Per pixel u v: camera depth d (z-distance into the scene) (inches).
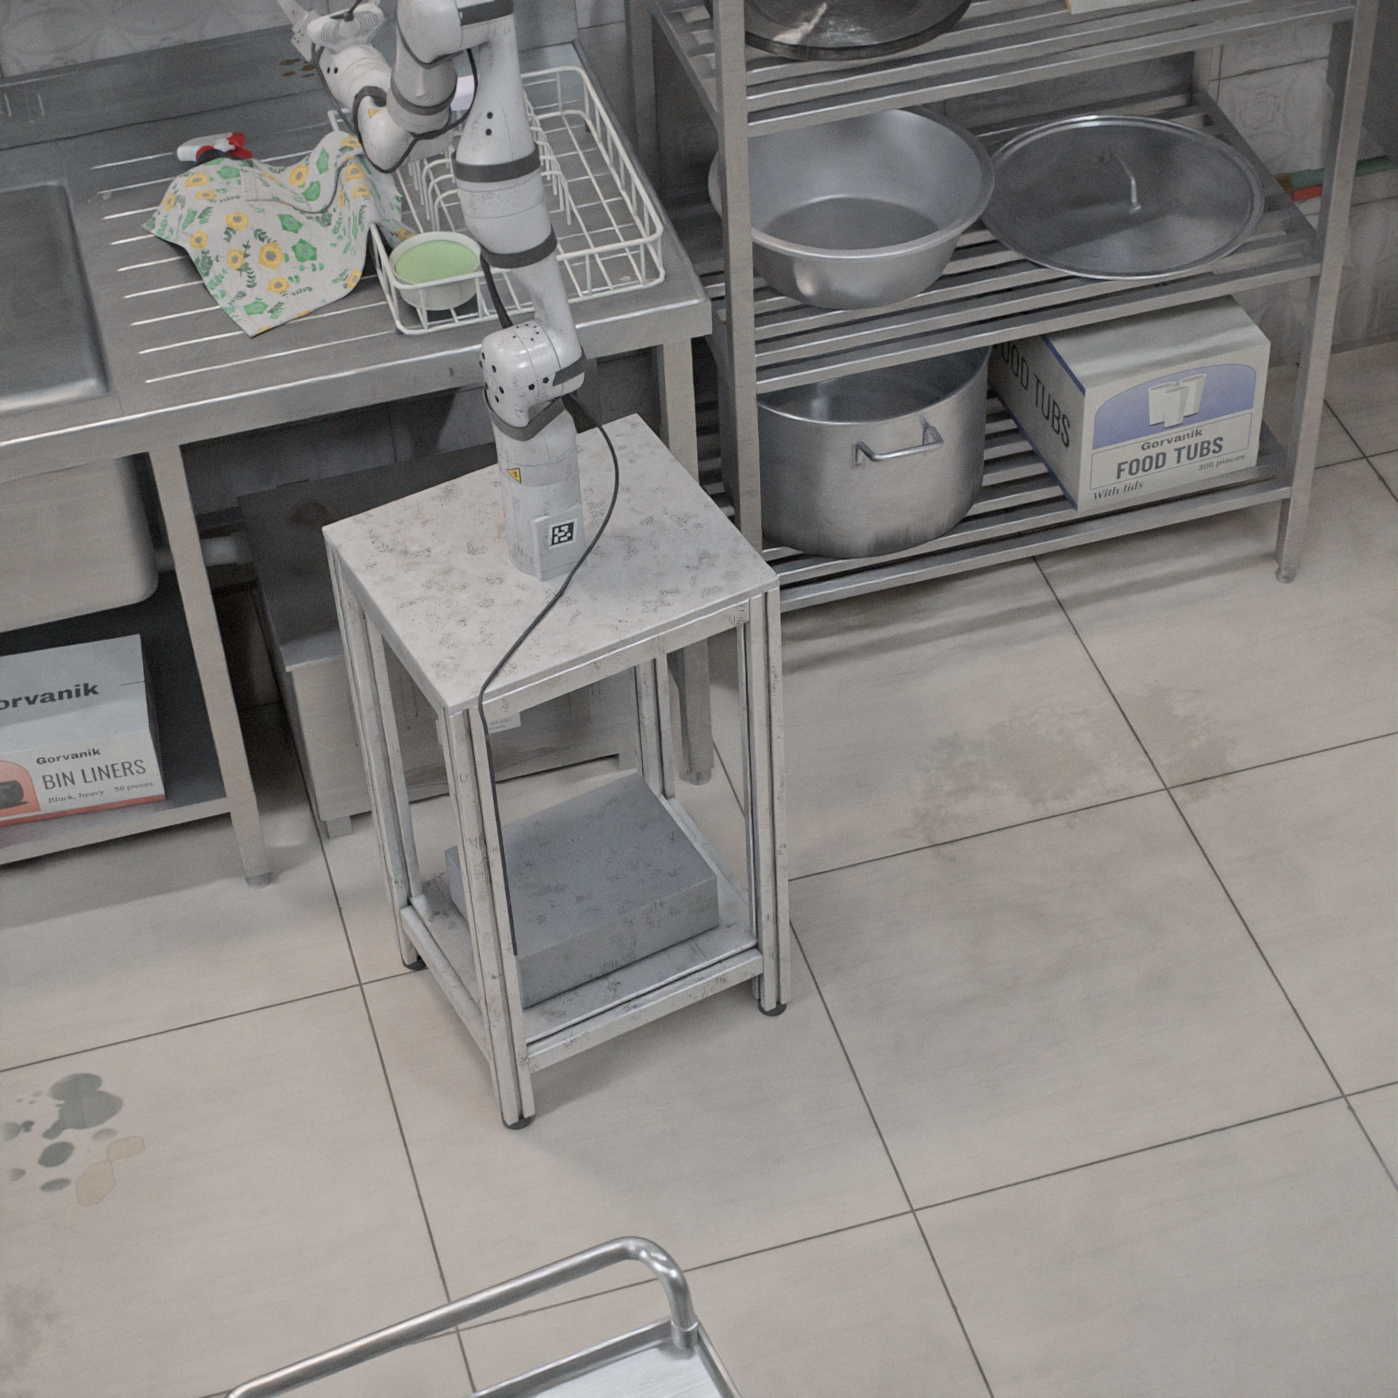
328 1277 146.86
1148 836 166.17
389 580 136.86
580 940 149.97
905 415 165.06
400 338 144.22
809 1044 156.36
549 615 134.67
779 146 167.78
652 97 166.08
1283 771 169.39
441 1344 143.75
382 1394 141.83
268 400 141.75
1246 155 171.78
